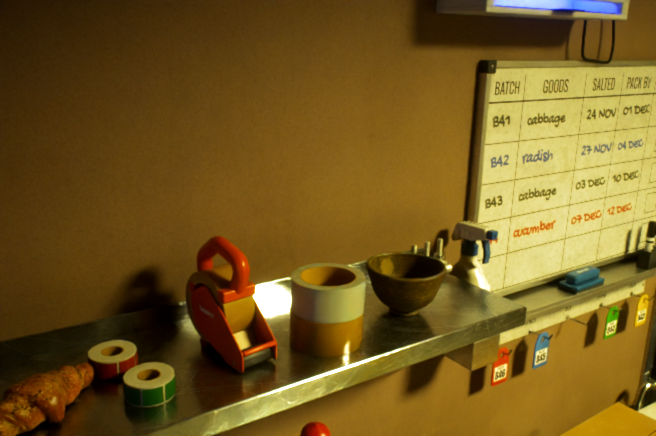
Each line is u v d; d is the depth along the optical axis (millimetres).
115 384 782
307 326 857
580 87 1359
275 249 1031
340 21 998
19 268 813
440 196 1220
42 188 806
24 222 803
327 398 1178
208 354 860
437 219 1231
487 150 1239
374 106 1077
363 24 1024
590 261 1546
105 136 835
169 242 923
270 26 932
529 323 1475
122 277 895
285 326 948
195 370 819
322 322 850
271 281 1039
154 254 914
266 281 1036
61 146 807
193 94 890
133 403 737
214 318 833
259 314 850
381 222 1149
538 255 1418
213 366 830
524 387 1545
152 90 856
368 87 1060
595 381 1738
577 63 1328
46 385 694
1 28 738
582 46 1308
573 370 1658
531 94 1274
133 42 826
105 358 792
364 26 1026
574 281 1425
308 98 998
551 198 1395
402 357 894
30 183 796
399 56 1082
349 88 1039
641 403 1770
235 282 814
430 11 1097
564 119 1354
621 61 1415
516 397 1536
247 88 935
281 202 1016
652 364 1890
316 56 988
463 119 1206
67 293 856
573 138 1388
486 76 1185
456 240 1236
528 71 1252
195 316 871
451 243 1270
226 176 950
